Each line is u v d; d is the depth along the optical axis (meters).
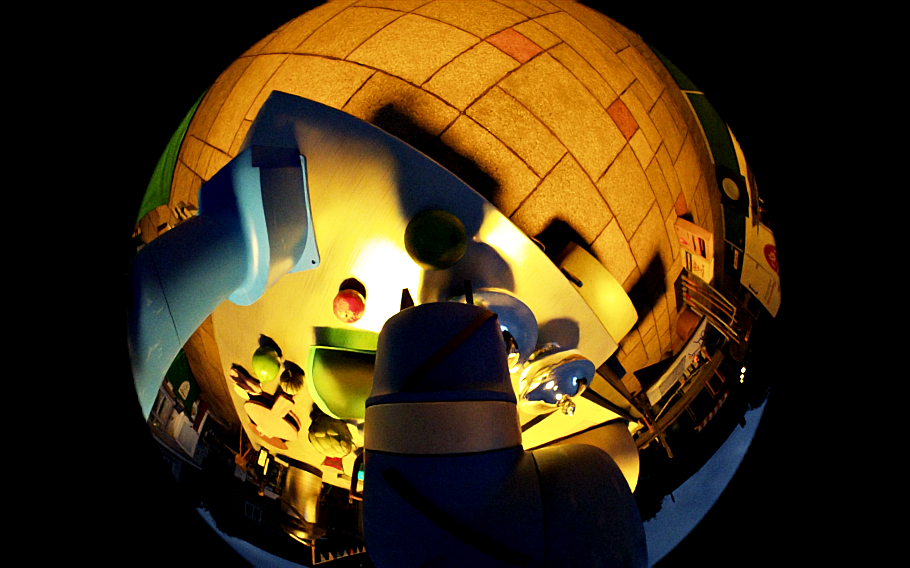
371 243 0.205
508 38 0.460
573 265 0.869
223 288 0.089
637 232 1.239
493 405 0.075
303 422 0.384
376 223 0.195
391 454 0.064
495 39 0.476
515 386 0.349
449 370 0.090
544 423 0.463
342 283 0.223
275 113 0.099
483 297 0.173
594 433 0.550
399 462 0.059
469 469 0.057
